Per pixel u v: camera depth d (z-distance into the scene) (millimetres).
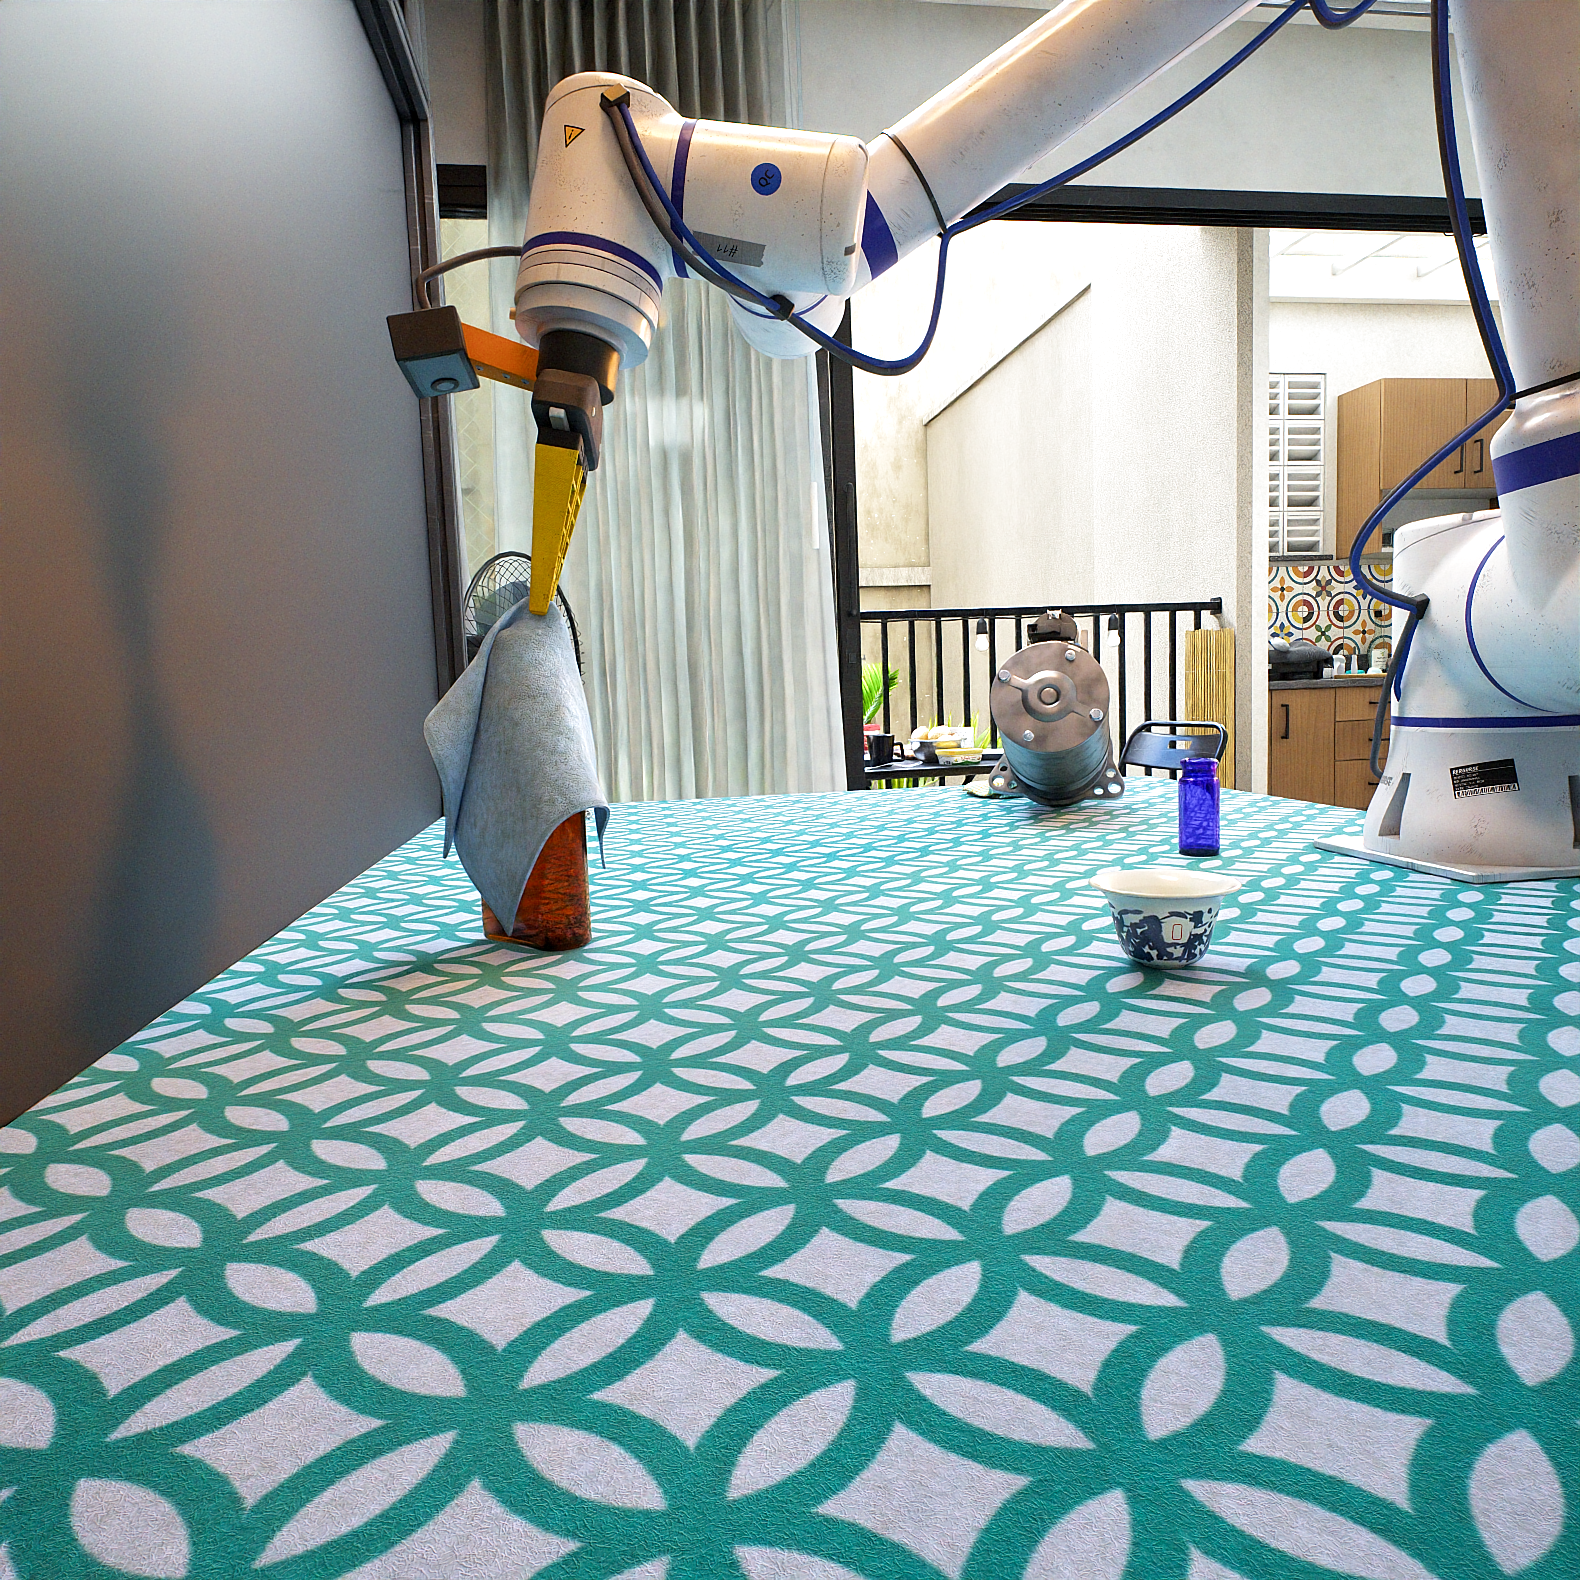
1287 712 4419
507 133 2334
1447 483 4732
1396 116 2820
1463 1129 413
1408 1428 253
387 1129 451
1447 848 909
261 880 811
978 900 870
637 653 2532
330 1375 288
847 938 758
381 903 951
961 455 6974
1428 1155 393
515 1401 275
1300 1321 296
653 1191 387
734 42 2440
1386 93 2811
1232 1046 513
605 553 2458
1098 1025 551
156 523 657
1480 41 729
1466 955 656
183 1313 320
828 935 769
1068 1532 226
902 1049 526
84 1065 539
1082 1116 438
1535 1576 211
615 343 769
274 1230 368
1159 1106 446
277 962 749
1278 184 2788
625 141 729
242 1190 400
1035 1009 581
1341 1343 286
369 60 1363
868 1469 246
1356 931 724
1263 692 3898
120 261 626
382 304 1367
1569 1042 502
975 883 942
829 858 1105
